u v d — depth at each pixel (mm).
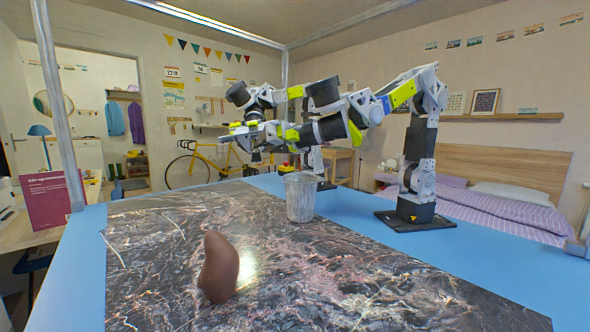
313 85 403
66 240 500
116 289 355
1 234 778
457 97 2582
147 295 345
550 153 2054
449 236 556
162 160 3226
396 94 466
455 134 2662
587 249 460
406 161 617
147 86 2943
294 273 405
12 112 1694
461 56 2517
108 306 322
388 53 3155
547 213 1601
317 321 306
